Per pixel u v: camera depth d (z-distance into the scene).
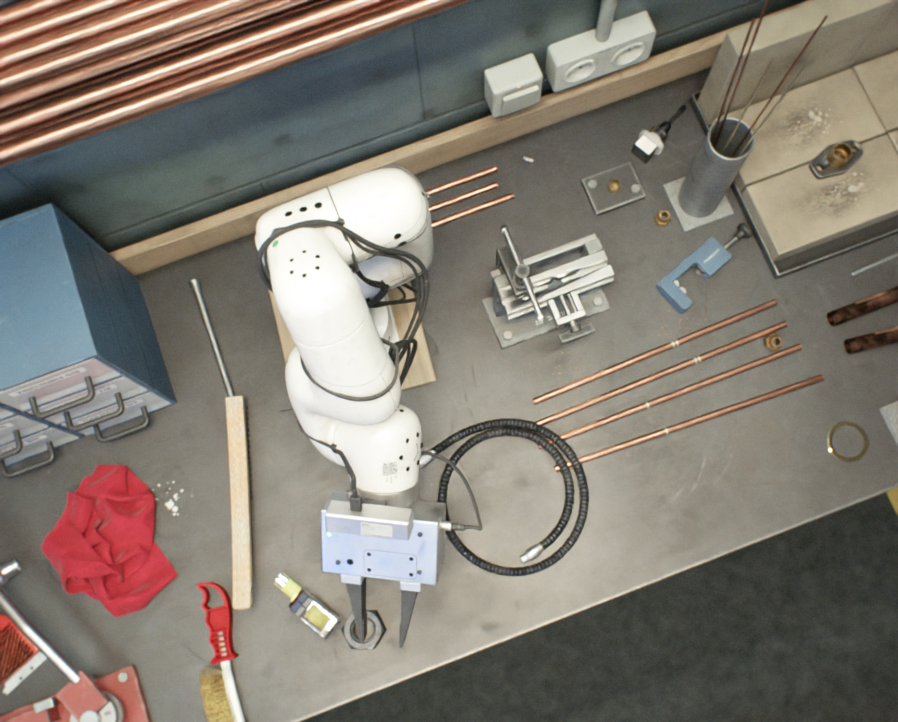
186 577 1.352
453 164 1.479
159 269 1.455
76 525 1.361
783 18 1.292
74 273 1.146
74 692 1.253
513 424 1.369
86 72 0.940
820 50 1.362
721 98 1.395
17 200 1.194
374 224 0.945
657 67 1.433
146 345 1.354
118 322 1.256
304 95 1.208
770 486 1.357
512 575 1.329
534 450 1.378
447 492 1.368
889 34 1.399
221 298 1.442
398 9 0.944
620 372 1.399
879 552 2.205
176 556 1.359
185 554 1.359
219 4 0.834
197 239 1.412
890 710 2.129
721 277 1.427
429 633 1.326
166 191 1.306
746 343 1.403
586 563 1.341
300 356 0.974
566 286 1.276
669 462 1.368
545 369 1.404
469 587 1.338
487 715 2.152
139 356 1.296
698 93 1.475
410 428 1.044
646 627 2.184
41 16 0.837
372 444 1.031
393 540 1.083
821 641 2.166
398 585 1.341
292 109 1.229
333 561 1.106
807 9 1.294
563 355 1.407
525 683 2.165
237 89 1.143
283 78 1.157
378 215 0.943
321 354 0.919
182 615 1.341
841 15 1.291
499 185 1.469
